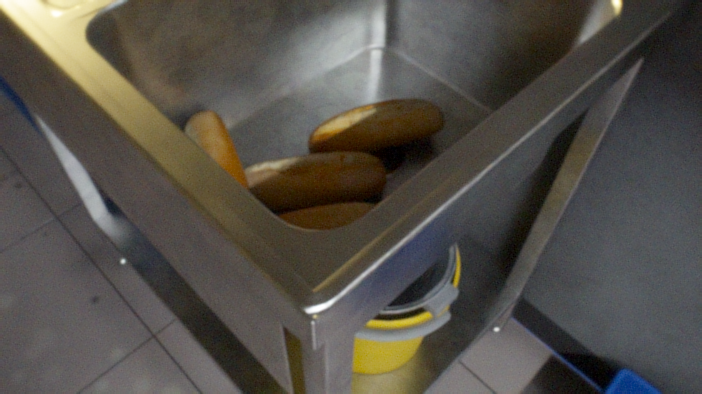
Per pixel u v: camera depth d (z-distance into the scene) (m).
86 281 1.382
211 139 0.698
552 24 0.710
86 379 1.239
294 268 0.409
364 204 0.677
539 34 0.731
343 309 0.411
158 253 1.202
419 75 0.903
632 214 0.924
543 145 0.545
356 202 0.749
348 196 0.720
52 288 1.368
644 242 0.938
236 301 0.548
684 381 1.048
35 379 1.235
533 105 0.517
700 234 0.851
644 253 0.951
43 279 1.382
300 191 0.703
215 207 0.437
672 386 1.080
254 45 0.764
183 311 1.125
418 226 0.432
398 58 0.926
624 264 0.998
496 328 1.322
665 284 0.954
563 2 0.684
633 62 0.615
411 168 0.787
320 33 0.844
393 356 0.986
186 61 0.699
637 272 0.986
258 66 0.791
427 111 0.774
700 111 0.747
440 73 0.895
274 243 0.421
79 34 0.560
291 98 0.863
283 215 0.662
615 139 0.869
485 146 0.485
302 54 0.842
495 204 0.741
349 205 0.669
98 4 0.590
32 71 0.671
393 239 0.424
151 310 1.342
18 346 1.278
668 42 0.728
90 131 0.611
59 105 0.663
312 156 0.720
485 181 0.477
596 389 1.257
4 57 0.774
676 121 0.780
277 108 0.850
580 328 1.188
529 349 1.310
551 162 0.991
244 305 0.532
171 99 0.715
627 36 0.580
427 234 0.449
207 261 0.543
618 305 1.066
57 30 0.563
